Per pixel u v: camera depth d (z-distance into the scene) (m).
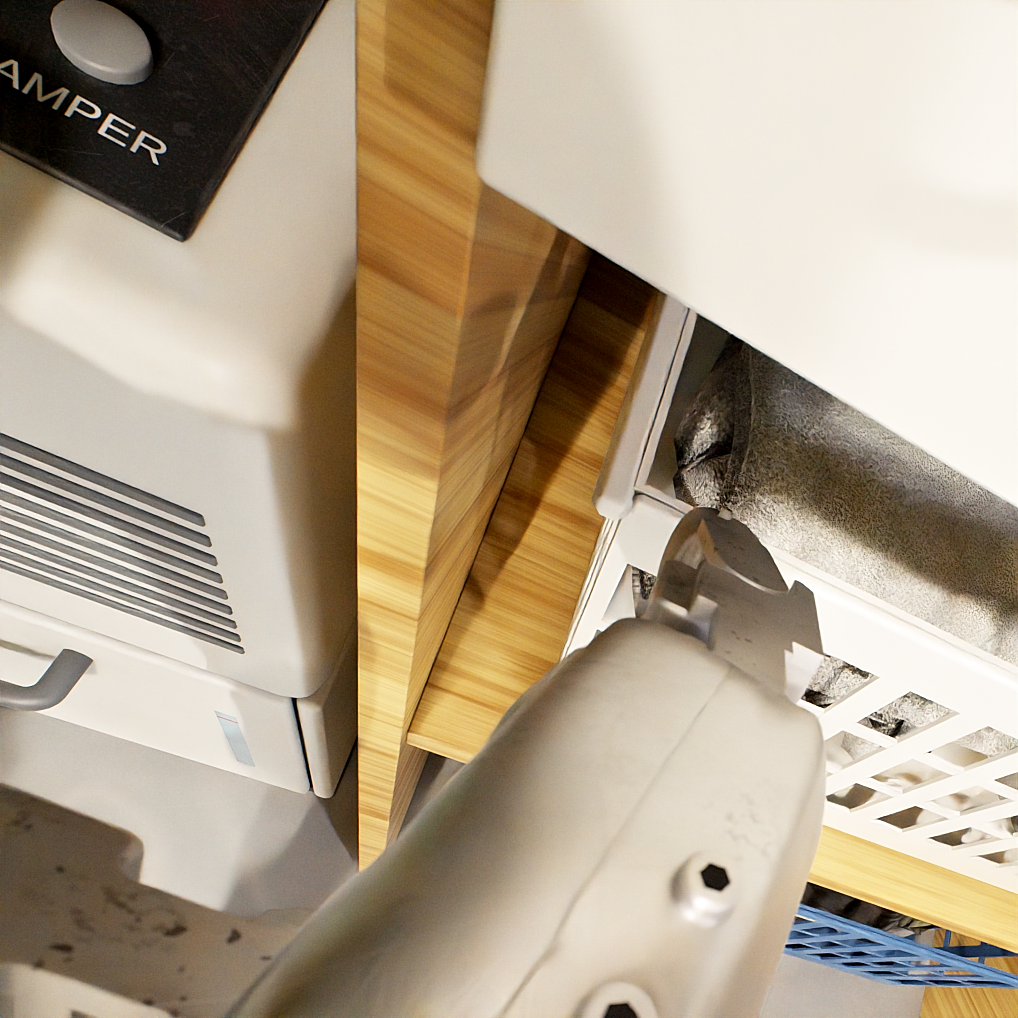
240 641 0.423
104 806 0.687
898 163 0.101
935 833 0.478
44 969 0.070
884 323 0.121
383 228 0.144
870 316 0.120
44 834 0.079
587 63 0.098
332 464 0.338
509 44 0.097
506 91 0.102
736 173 0.106
